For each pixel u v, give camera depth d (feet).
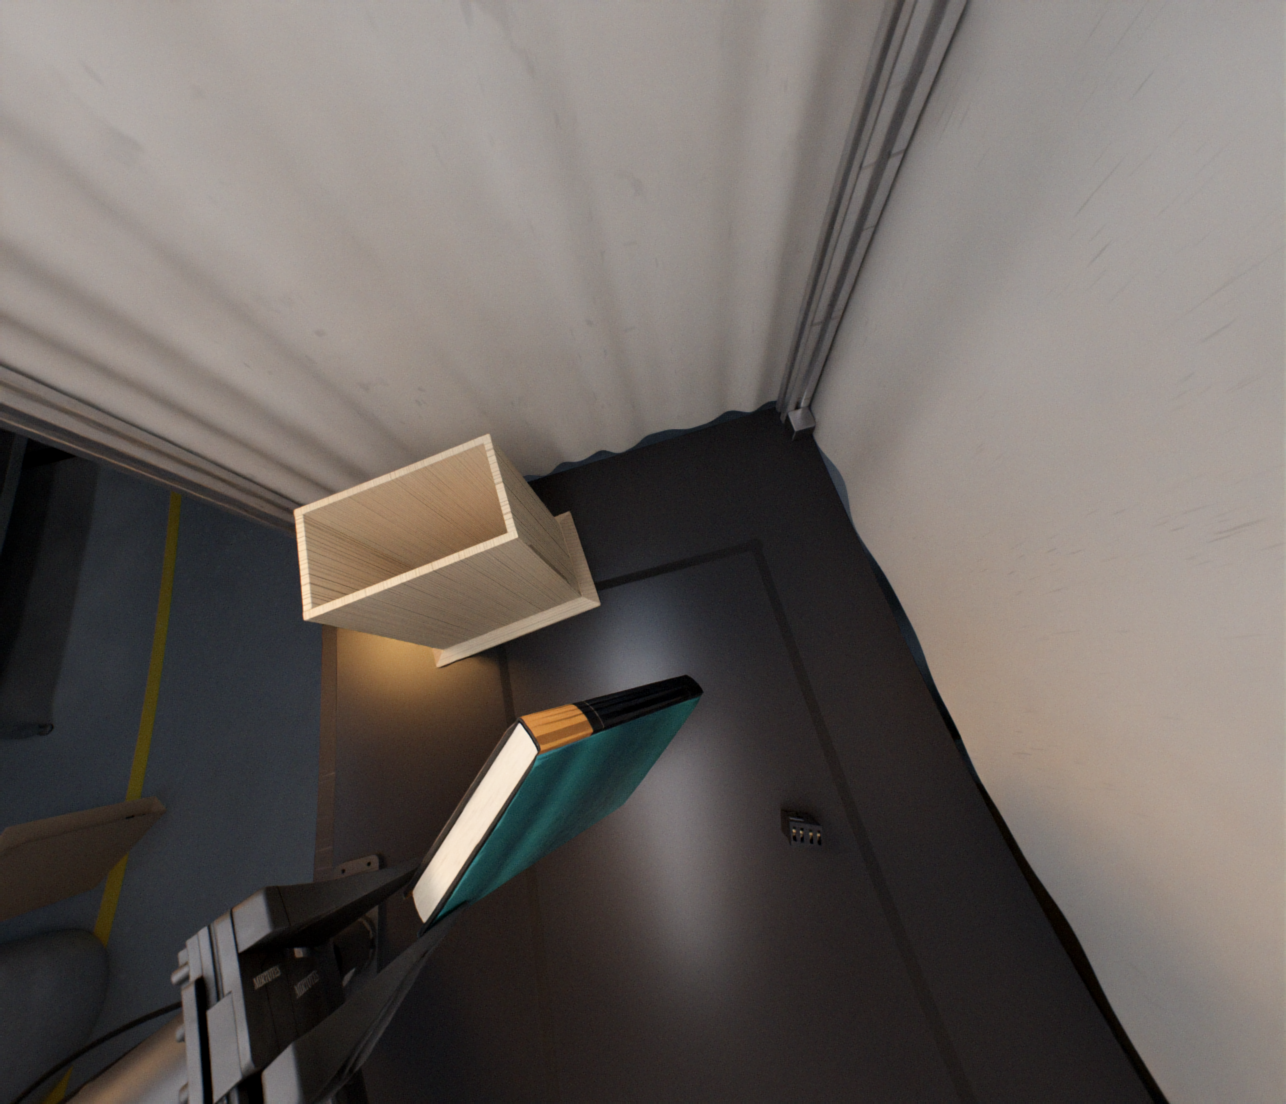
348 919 0.985
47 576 7.112
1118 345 1.103
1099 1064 1.795
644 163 1.487
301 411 2.069
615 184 1.530
